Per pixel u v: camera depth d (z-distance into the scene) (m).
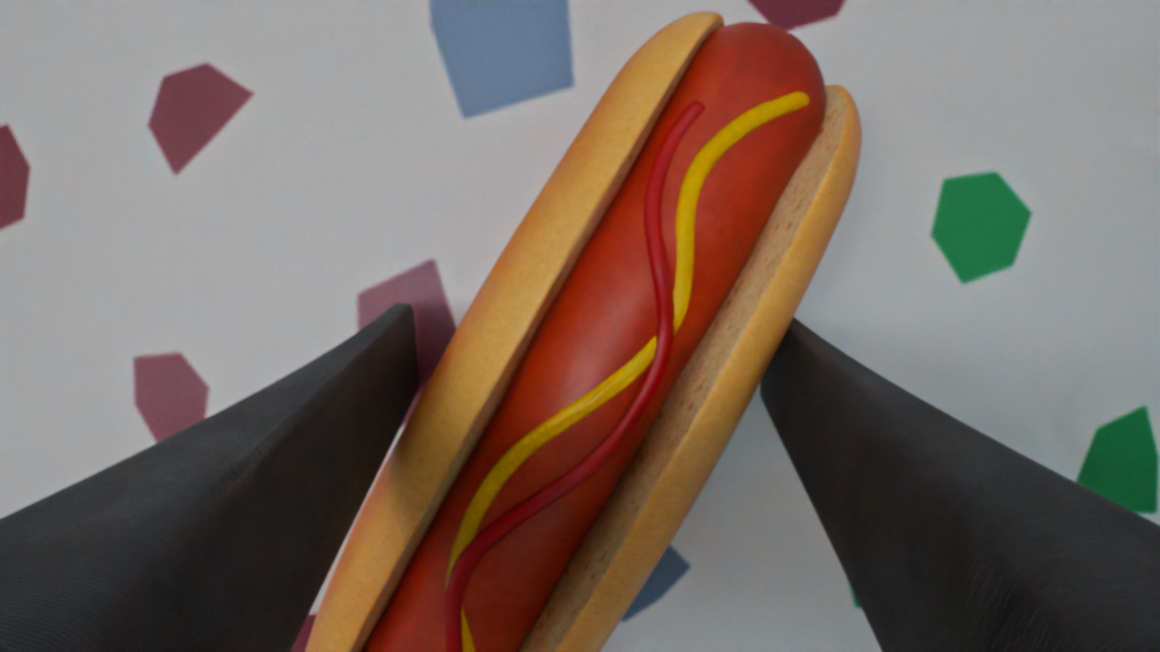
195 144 0.129
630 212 0.101
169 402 0.133
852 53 0.126
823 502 0.092
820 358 0.097
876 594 0.073
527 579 0.104
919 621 0.063
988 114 0.126
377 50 0.127
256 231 0.130
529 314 0.100
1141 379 0.130
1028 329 0.129
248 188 0.130
